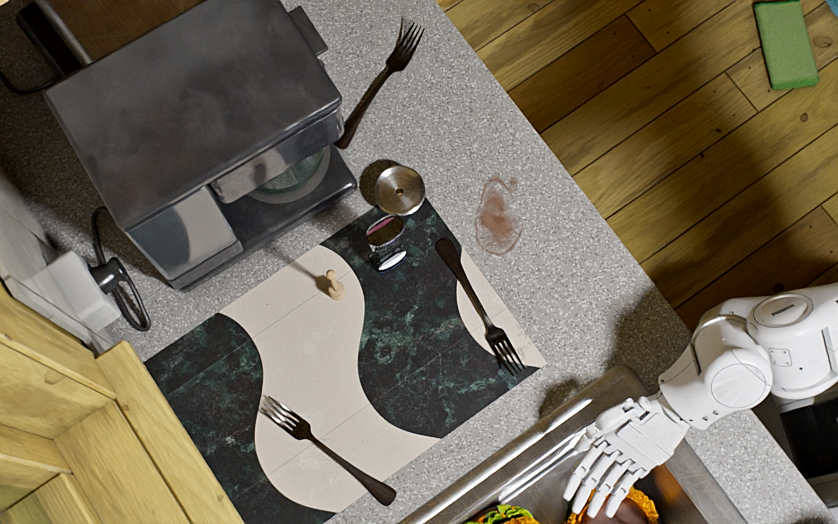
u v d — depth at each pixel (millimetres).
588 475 1355
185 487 1188
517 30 2524
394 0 1544
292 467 1381
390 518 1364
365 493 1371
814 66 2459
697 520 1390
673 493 1413
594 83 2489
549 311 1428
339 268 1445
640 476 1361
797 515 1358
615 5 2537
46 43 1430
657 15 2529
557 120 2468
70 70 1419
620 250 1447
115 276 1323
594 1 2540
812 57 2466
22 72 1523
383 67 1518
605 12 2533
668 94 2479
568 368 1409
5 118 1506
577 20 2529
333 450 1385
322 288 1439
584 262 1444
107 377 1219
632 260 1444
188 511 1181
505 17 2533
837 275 2368
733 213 2406
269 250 1453
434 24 1534
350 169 1481
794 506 1361
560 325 1423
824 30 2514
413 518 1359
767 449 1379
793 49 2472
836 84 2480
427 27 1533
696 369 1268
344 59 1522
